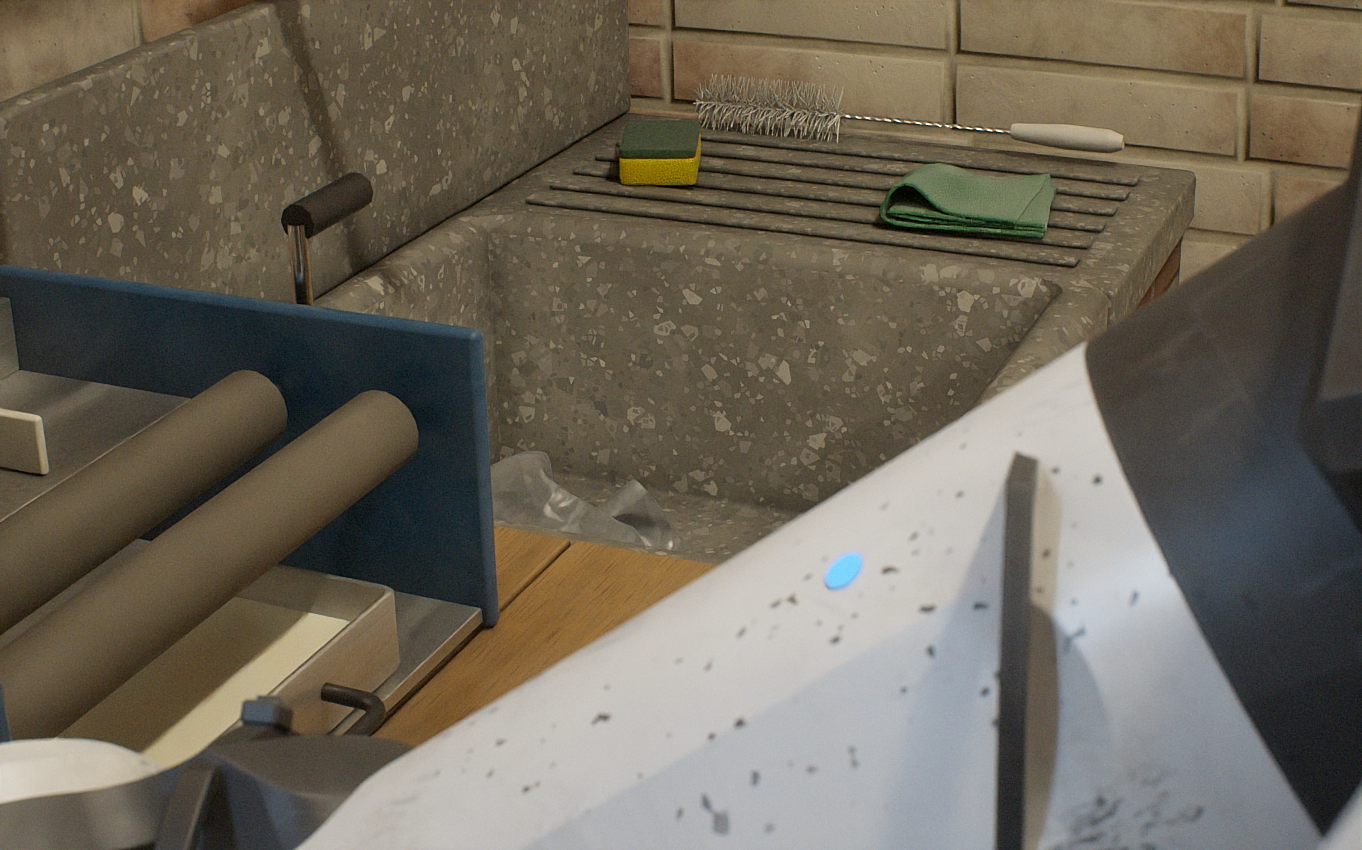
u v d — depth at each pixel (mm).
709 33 2046
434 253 1689
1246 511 226
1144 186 1839
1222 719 224
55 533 862
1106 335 261
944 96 1976
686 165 1829
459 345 977
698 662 261
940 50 1961
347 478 927
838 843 242
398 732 945
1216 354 239
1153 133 1906
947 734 239
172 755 868
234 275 1498
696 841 250
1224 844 226
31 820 288
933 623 242
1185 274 1941
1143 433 238
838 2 1981
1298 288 237
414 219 1722
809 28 2001
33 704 745
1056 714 233
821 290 1654
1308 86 1837
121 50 1389
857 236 1710
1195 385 238
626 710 263
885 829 240
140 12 1407
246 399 984
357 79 1612
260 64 1490
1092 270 1642
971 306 1610
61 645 768
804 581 259
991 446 254
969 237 1718
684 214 1766
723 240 1685
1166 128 1899
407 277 1648
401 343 990
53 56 1326
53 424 1024
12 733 734
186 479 936
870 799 242
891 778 241
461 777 276
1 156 1252
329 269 1614
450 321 1716
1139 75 1895
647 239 1706
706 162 1901
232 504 872
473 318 1752
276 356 1021
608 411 1770
